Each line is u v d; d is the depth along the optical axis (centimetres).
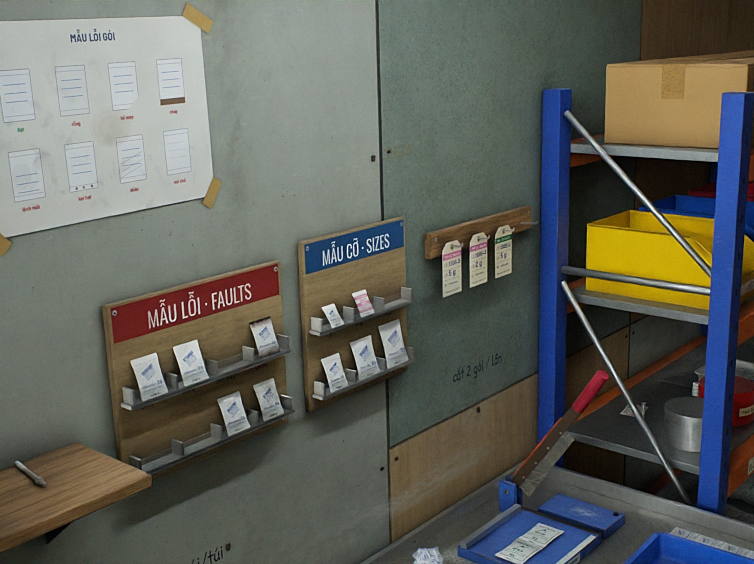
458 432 206.9
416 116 181.0
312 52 158.4
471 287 202.8
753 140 201.2
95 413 136.4
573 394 244.0
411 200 183.5
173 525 150.2
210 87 143.6
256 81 150.2
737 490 274.8
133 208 136.1
